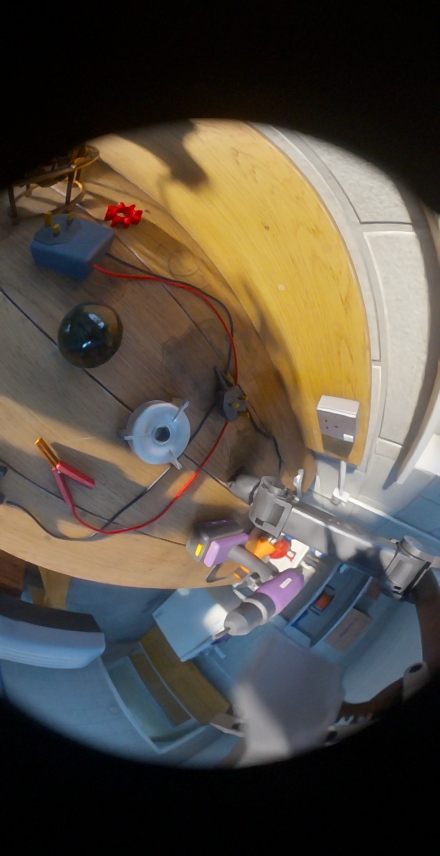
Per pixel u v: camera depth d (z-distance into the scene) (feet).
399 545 0.447
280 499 0.841
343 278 0.380
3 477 0.422
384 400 0.815
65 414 0.553
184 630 4.597
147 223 0.399
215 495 1.170
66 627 1.532
